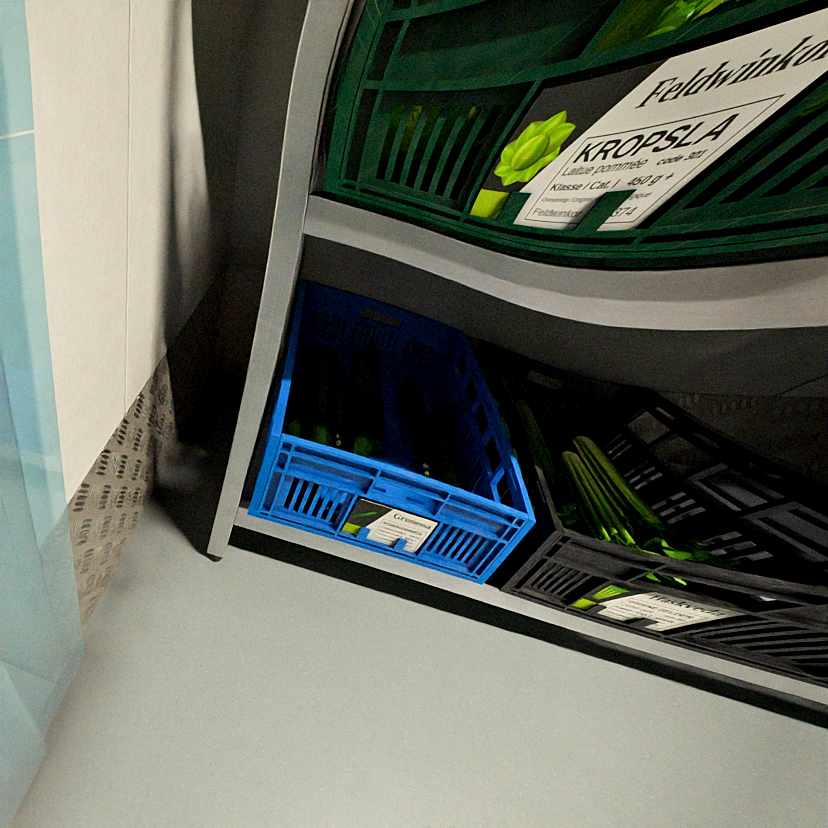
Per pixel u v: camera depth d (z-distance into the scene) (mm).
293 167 353
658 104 242
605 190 266
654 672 624
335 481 589
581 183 267
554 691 606
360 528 619
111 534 715
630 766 532
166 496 922
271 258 431
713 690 609
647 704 589
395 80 268
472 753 556
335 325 974
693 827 495
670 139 248
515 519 489
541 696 602
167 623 741
